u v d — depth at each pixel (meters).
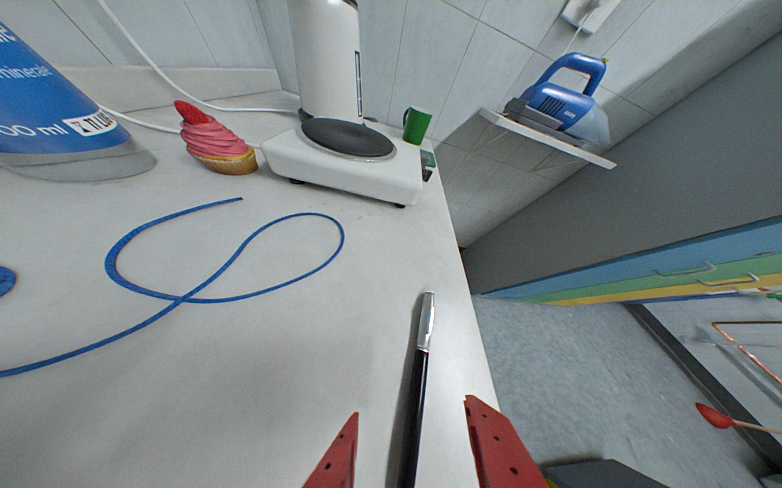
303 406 0.096
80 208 0.132
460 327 0.155
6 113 0.107
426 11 0.372
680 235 0.428
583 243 0.621
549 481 0.656
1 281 0.093
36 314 0.091
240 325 0.112
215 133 0.170
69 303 0.097
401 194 0.220
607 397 0.968
